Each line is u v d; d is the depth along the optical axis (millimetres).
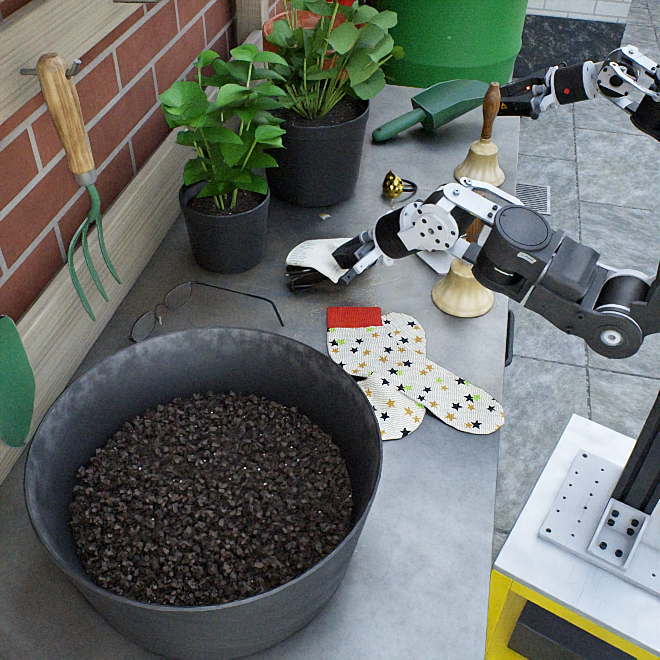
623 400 2023
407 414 821
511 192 1183
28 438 735
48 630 642
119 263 945
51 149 868
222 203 976
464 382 867
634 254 2523
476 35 2210
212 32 1314
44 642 634
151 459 711
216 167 934
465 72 2284
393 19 988
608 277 810
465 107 1293
